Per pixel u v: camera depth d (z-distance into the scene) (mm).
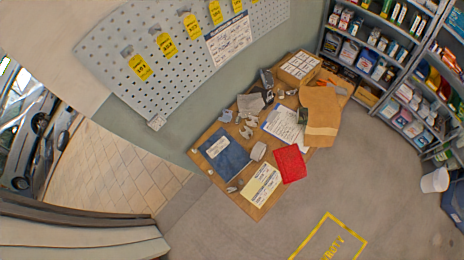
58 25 168
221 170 905
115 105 486
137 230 1297
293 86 1061
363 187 1480
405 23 821
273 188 834
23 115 1380
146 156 2047
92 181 2023
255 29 784
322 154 1718
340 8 1172
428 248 860
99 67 349
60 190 2071
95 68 339
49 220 427
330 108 955
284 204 1569
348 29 1288
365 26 1301
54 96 2325
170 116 751
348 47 1393
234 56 809
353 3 964
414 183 1322
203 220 1610
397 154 1528
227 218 1590
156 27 420
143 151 2089
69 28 205
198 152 987
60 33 188
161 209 1714
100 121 462
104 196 1879
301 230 1429
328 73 1096
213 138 995
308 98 1013
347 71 1771
